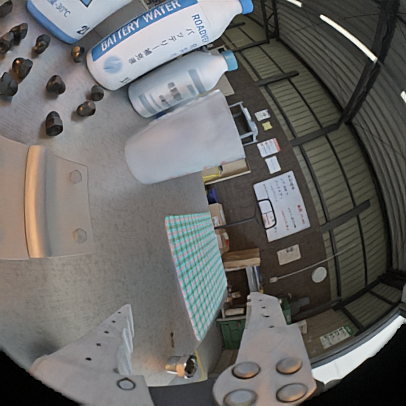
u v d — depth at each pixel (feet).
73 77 0.524
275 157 10.080
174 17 0.498
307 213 8.097
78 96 0.539
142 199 0.756
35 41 0.323
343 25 4.703
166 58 0.672
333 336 2.381
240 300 7.559
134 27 0.525
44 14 0.295
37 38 0.306
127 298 0.416
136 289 0.474
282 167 9.688
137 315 0.403
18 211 0.224
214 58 0.836
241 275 8.244
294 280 6.857
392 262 3.573
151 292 0.531
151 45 0.574
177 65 0.838
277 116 11.451
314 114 10.132
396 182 4.491
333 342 1.975
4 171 0.214
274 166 9.917
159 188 0.947
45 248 0.231
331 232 7.210
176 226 0.944
